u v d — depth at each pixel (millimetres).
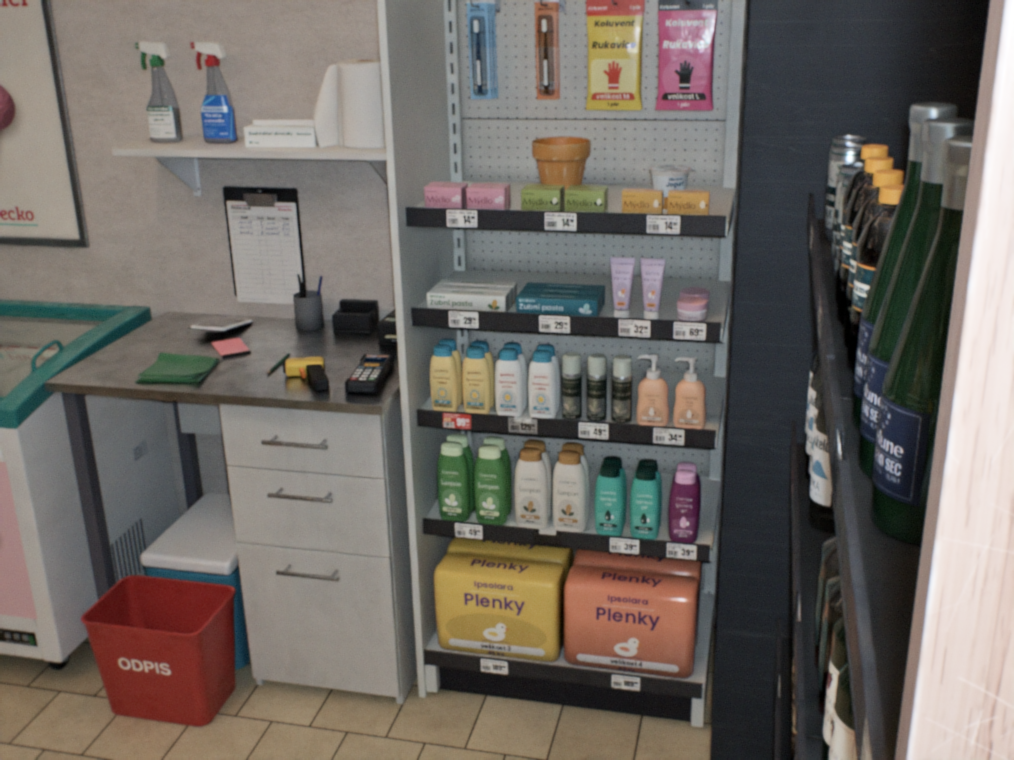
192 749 2758
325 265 3120
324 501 2662
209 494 3326
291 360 2731
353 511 2706
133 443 3224
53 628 2913
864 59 1793
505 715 2854
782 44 1814
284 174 3052
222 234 3162
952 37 1752
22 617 2925
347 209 3045
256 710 2897
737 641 2227
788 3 1791
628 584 2725
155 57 2880
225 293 3227
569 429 2605
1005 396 227
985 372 226
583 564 2840
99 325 3114
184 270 3232
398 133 2445
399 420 2734
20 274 3371
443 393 2675
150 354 2917
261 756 2728
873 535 853
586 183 2802
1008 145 210
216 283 3222
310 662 2904
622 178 2780
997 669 249
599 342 2948
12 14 3069
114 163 3163
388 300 3112
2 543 2849
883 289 980
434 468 2884
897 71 1788
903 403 809
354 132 2767
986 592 243
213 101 2869
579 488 2681
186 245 3201
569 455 2663
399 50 2418
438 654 2861
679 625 2689
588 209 2432
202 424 3305
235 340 2991
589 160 2783
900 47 1775
